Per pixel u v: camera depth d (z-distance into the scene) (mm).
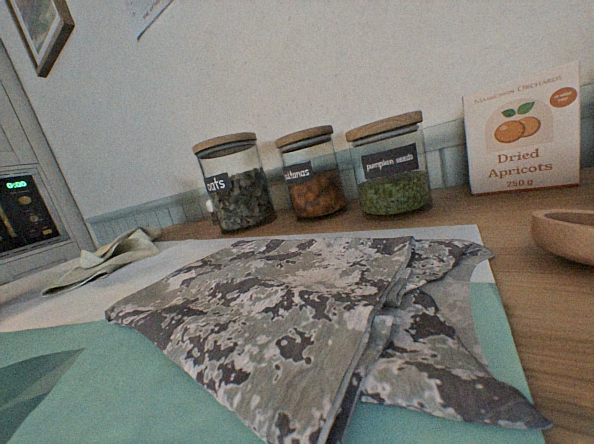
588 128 282
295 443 70
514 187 260
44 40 898
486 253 155
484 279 133
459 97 339
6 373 166
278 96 485
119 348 160
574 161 228
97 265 404
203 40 538
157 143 751
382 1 351
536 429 66
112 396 120
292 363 97
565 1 267
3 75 1139
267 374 95
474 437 69
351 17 377
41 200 1208
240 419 87
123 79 739
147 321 151
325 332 106
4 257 1094
